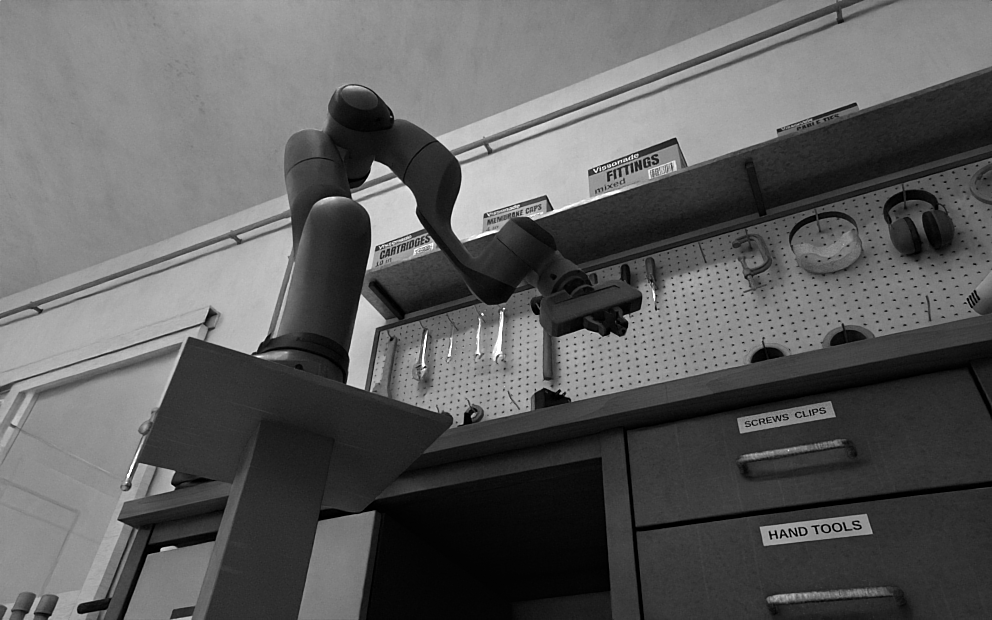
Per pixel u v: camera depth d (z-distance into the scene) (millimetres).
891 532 918
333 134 1367
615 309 1323
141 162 3367
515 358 2195
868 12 2449
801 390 1074
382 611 1240
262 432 943
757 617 926
